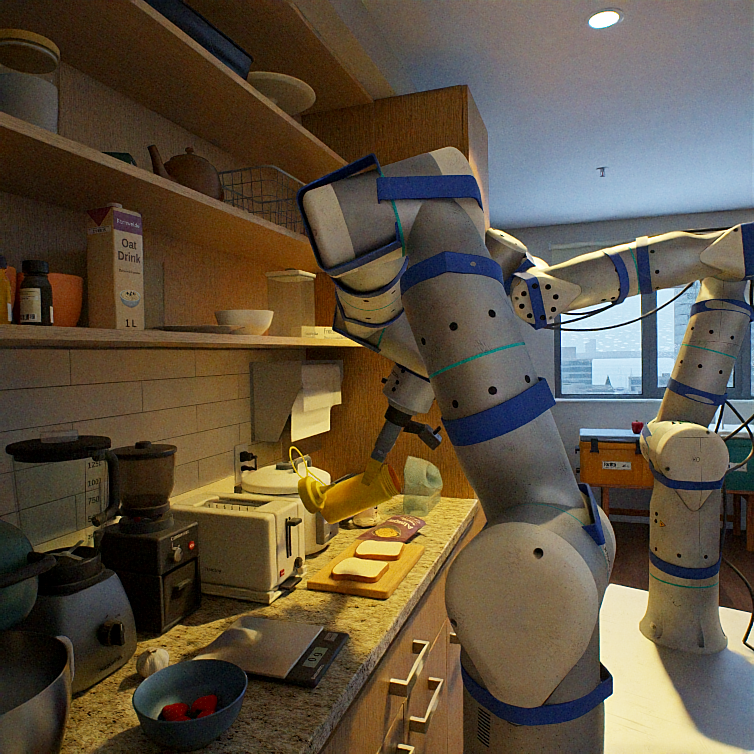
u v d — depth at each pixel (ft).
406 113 6.618
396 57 6.650
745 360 14.444
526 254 4.020
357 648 3.220
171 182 3.430
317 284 7.015
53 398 3.698
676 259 3.465
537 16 5.865
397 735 3.765
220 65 3.901
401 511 6.055
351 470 7.018
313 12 4.994
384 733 3.515
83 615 2.832
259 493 4.696
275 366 5.892
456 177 1.917
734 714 2.798
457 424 1.791
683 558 3.451
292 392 5.834
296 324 6.864
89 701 2.726
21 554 1.787
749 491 12.744
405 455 6.772
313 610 3.720
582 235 15.532
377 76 6.205
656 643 3.525
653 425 3.863
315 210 1.909
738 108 8.146
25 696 2.150
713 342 3.589
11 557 1.752
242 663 2.961
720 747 2.563
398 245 1.964
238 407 5.738
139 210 3.862
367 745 3.232
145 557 3.406
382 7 5.681
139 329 3.422
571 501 1.766
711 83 7.369
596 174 11.265
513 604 1.436
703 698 2.944
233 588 3.884
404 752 3.721
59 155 2.773
